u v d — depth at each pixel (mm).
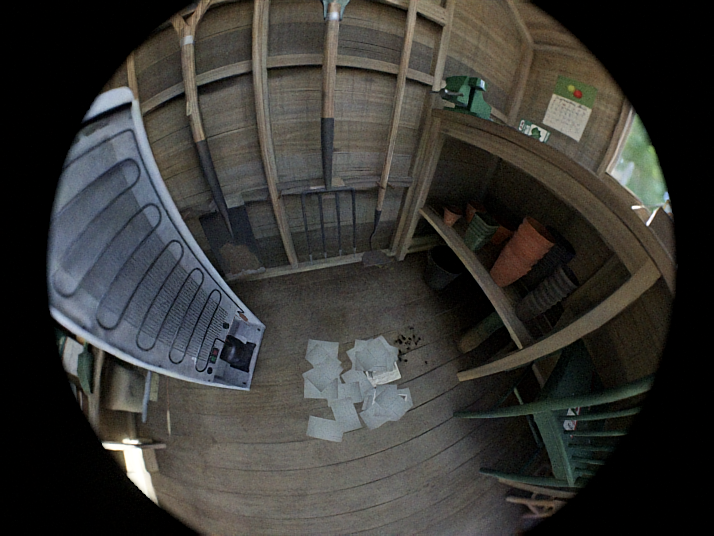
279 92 337
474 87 281
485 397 552
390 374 643
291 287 884
